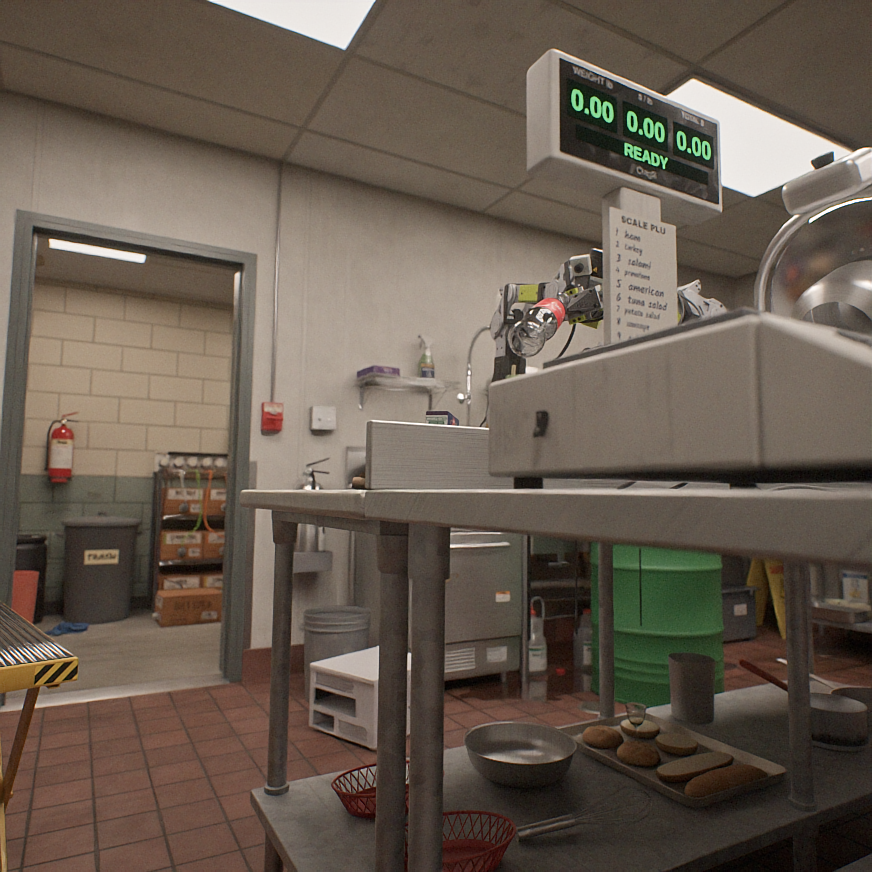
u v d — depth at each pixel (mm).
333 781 1340
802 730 1369
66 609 4383
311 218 3452
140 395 5046
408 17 2345
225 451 5325
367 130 3080
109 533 4411
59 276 4751
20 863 1565
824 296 863
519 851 1185
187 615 4363
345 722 2353
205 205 3191
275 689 1418
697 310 1361
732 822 1300
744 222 4056
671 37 2432
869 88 2720
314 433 3376
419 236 3765
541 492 524
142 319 5092
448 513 651
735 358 397
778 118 2910
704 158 761
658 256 719
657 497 419
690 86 2694
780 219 4006
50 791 1940
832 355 346
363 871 1117
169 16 2355
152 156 3088
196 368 5262
